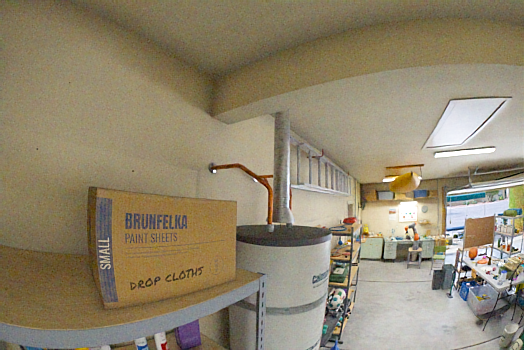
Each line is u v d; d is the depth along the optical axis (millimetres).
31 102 282
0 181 177
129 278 280
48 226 335
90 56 465
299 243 696
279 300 650
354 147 2322
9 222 193
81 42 415
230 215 533
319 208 2442
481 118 1015
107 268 249
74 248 406
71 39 372
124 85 613
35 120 307
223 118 1041
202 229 450
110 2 411
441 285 2593
